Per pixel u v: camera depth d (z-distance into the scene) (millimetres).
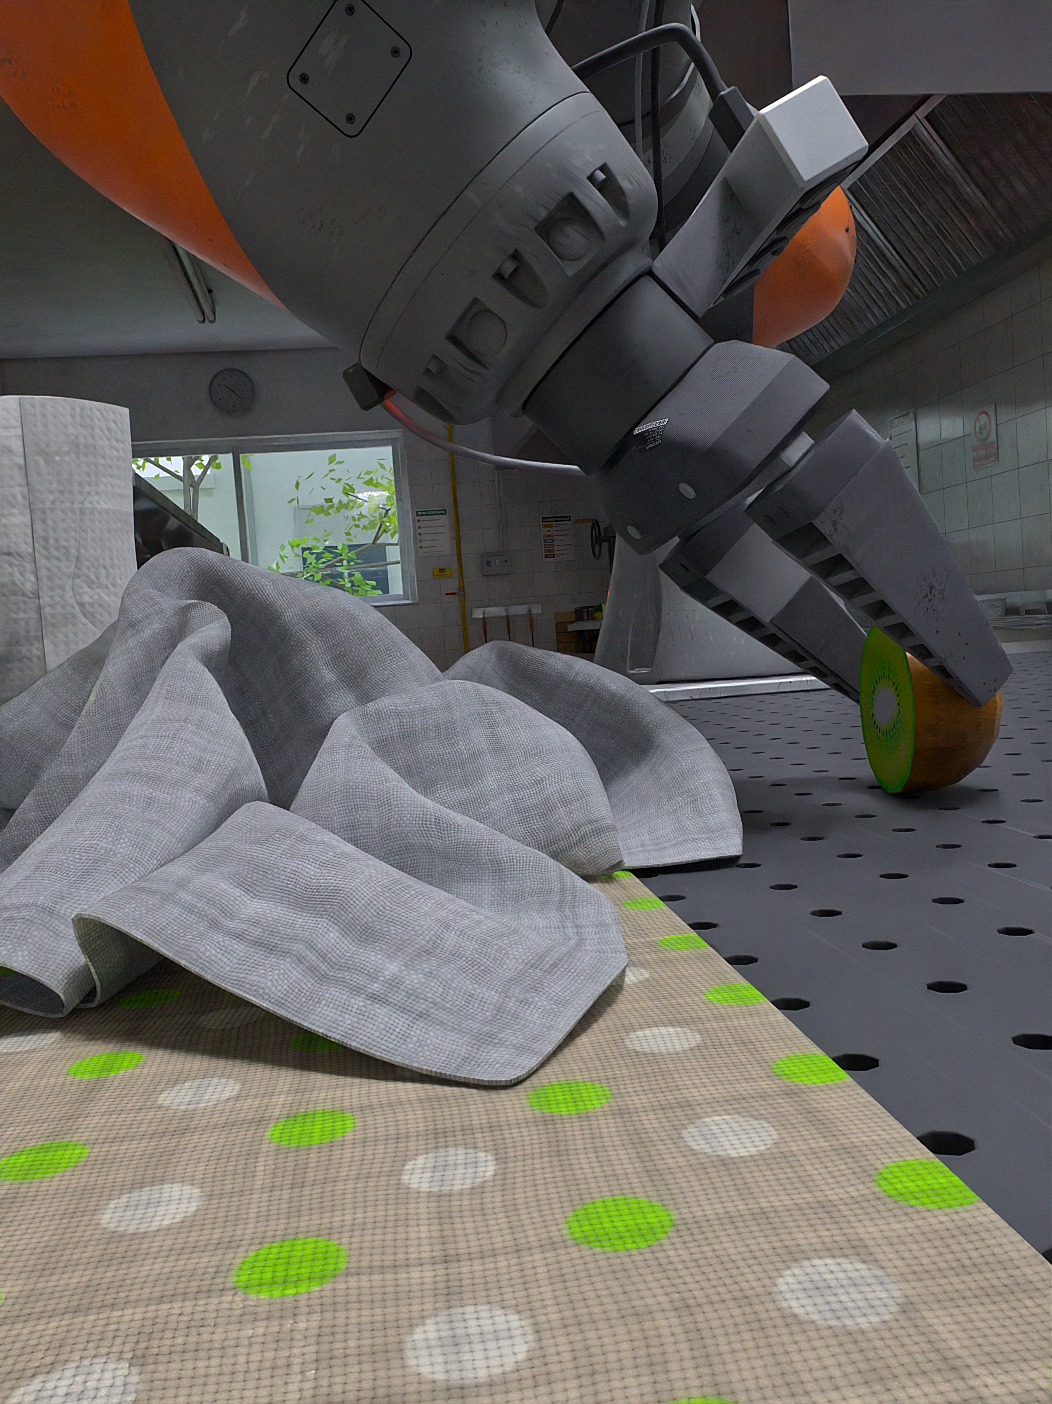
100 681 276
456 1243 113
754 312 954
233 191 318
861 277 3958
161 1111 152
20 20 315
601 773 340
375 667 292
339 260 321
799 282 937
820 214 914
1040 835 293
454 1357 95
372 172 306
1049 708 616
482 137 305
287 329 6751
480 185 306
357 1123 143
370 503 11671
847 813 343
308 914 180
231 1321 103
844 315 4184
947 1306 97
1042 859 265
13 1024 194
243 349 7122
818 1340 94
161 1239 118
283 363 7189
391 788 246
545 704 340
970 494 3795
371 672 291
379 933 176
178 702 245
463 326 326
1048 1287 99
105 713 276
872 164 3472
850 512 308
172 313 6280
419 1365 95
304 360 7206
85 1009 199
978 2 2395
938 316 3833
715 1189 120
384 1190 125
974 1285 100
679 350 337
